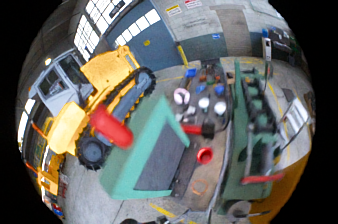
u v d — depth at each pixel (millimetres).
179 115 977
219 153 580
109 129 243
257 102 723
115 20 3009
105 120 232
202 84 1176
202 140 717
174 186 542
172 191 520
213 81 1115
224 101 844
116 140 270
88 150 1678
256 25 1117
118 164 268
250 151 384
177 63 4315
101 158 2098
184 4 1878
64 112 1207
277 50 1114
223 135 650
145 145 325
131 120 401
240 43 2239
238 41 2226
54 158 3154
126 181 245
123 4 2112
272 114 375
